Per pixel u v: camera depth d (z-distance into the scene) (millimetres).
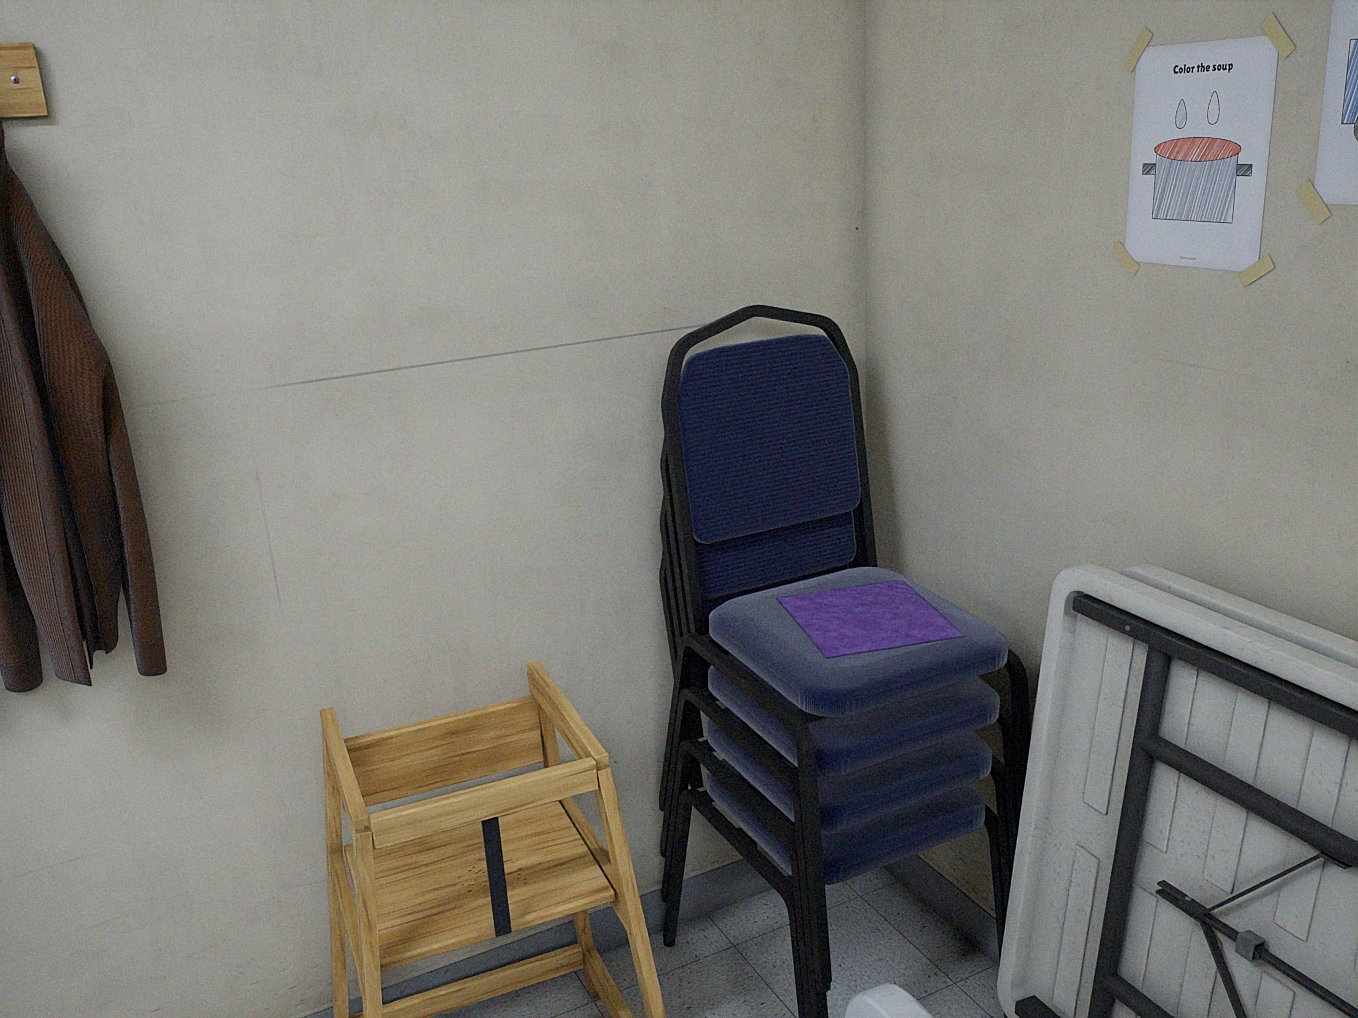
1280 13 1402
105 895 1890
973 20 1854
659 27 1925
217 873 1965
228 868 1972
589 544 2119
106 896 1891
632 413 2089
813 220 2152
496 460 1996
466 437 1961
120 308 1677
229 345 1756
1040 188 1796
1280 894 1446
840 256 2198
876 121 2117
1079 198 1732
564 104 1888
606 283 2001
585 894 1752
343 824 2045
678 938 2406
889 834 1900
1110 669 1656
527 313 1952
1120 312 1704
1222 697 1501
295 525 1871
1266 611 1500
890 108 2075
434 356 1900
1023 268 1861
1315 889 1404
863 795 1825
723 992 2252
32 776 1791
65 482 1606
